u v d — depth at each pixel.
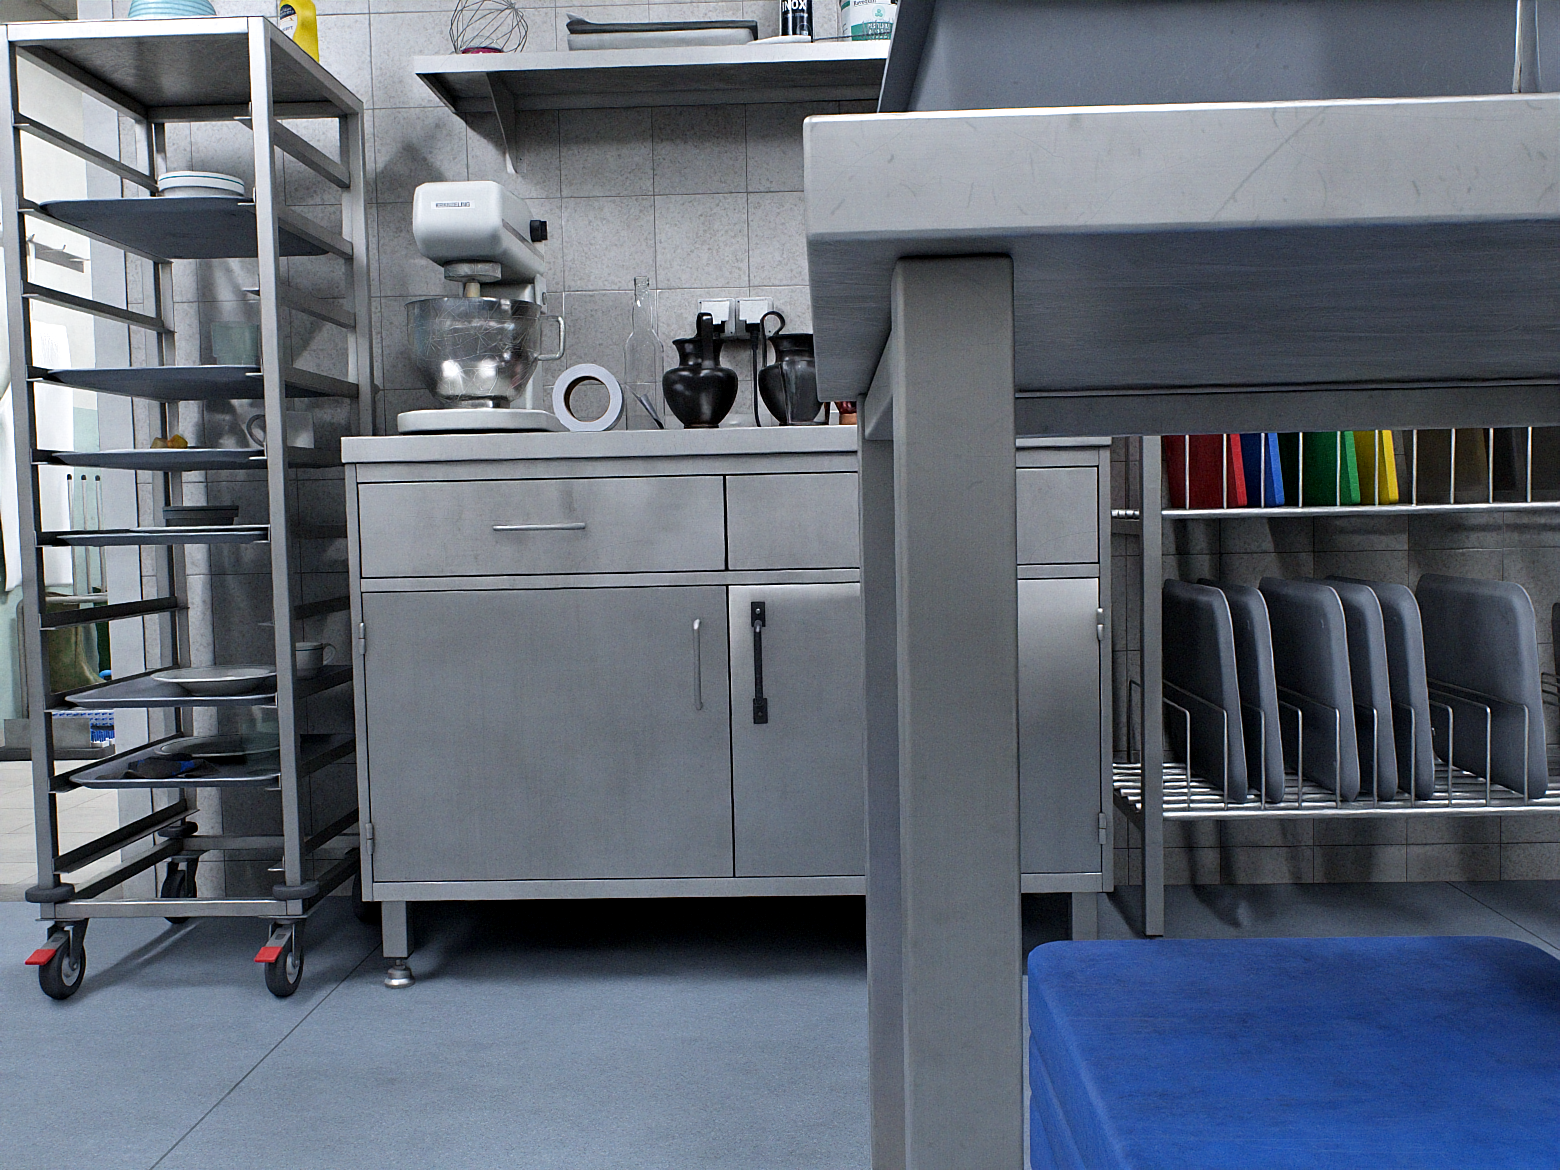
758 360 2.792
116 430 2.834
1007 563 0.491
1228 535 2.785
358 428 2.711
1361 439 2.386
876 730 1.089
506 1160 1.688
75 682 4.952
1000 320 0.486
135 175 2.560
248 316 2.819
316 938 2.597
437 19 2.771
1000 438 0.488
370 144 2.790
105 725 4.824
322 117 2.672
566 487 2.224
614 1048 2.033
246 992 2.309
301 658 2.616
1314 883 2.819
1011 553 0.491
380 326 2.812
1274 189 0.451
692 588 2.227
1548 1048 0.844
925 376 0.487
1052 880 2.238
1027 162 0.453
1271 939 1.064
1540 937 2.446
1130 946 1.055
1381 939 1.058
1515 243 0.488
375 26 2.776
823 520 2.214
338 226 2.802
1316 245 0.484
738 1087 1.886
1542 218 0.449
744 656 2.232
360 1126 1.791
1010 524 0.490
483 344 2.324
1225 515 2.306
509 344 2.346
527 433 2.206
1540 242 0.487
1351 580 2.586
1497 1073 0.810
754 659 2.194
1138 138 0.451
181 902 2.289
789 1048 2.018
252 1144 1.746
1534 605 2.774
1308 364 0.918
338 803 2.874
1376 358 0.888
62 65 2.372
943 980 0.500
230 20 2.199
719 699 2.237
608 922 2.657
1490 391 1.064
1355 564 2.781
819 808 2.243
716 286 2.786
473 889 2.268
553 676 2.243
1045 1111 0.972
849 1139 1.724
